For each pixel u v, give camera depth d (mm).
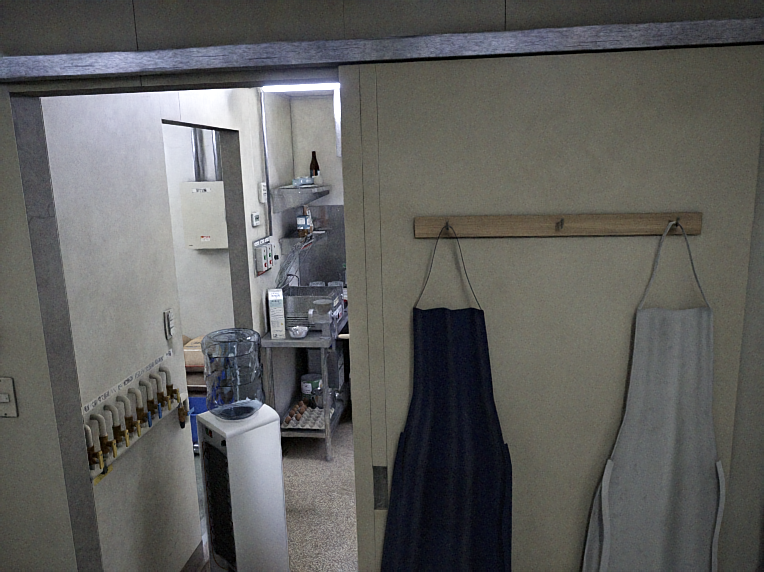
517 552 1583
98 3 1477
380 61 1388
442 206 1428
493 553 1562
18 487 1789
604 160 1363
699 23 1275
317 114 4343
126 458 2186
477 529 1559
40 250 1667
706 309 1373
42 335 1678
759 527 1537
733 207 1350
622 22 1345
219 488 2432
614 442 1492
